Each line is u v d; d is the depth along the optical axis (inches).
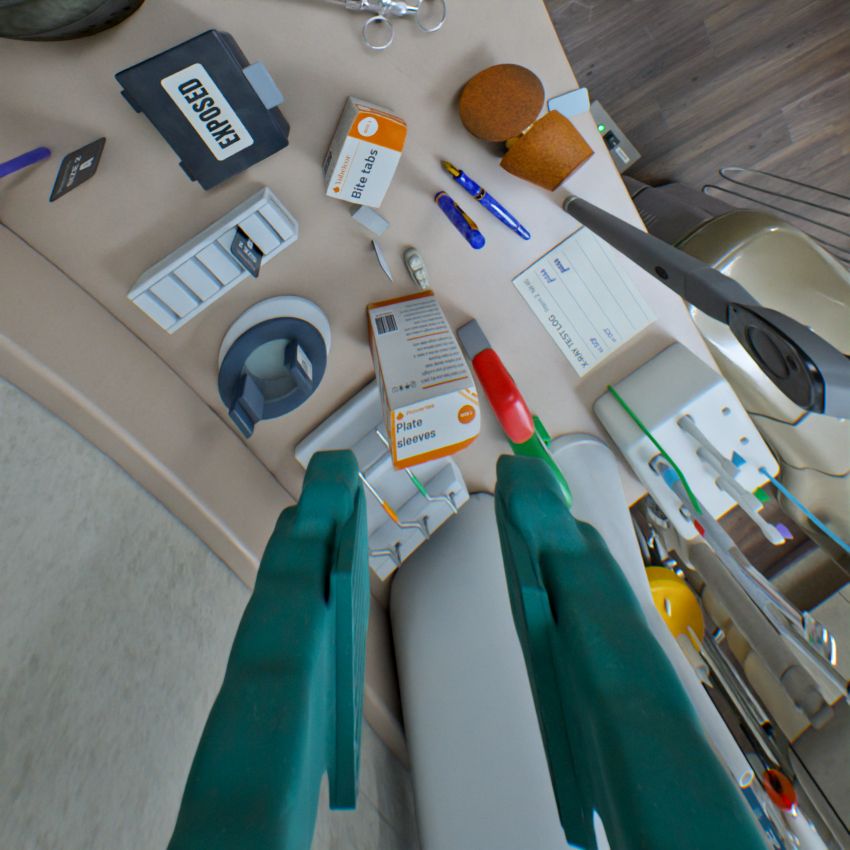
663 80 54.82
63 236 10.08
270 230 10.33
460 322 13.56
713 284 9.09
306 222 11.45
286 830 3.79
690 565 29.28
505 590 13.01
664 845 3.59
